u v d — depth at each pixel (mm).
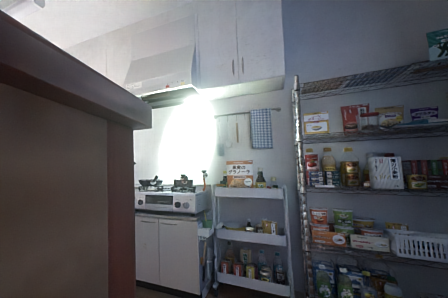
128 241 213
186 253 1915
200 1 2137
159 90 2088
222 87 2015
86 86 139
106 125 190
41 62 110
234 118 2263
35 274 123
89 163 168
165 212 2180
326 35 1949
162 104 2629
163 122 2630
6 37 94
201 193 2074
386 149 1749
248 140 2194
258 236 1823
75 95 131
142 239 2119
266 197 1808
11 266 111
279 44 1797
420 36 1703
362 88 1827
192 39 2136
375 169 1509
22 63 100
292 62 2052
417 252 1409
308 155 1816
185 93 2351
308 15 2016
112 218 191
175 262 1957
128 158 220
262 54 1850
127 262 209
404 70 1459
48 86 116
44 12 2311
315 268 1750
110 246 186
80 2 2179
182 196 1982
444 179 1493
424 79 1682
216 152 2332
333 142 1892
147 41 2367
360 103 1828
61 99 137
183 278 1918
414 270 1664
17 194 116
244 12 1931
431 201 1640
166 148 2598
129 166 221
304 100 1997
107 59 2610
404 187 1507
